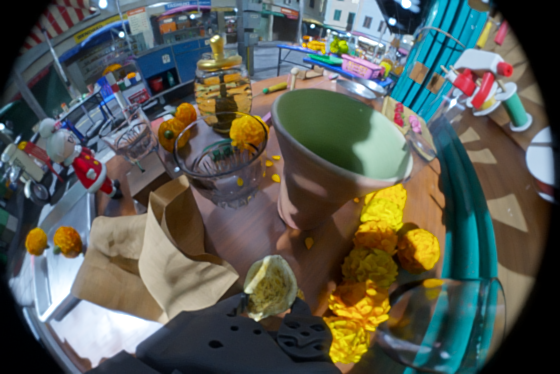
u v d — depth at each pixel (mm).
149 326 77
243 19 1550
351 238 152
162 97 1691
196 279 84
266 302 95
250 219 161
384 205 131
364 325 71
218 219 158
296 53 5213
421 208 177
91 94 851
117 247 89
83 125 1747
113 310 51
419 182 211
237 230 153
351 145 109
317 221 123
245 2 1280
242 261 134
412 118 347
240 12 1490
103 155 1182
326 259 138
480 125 106
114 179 175
